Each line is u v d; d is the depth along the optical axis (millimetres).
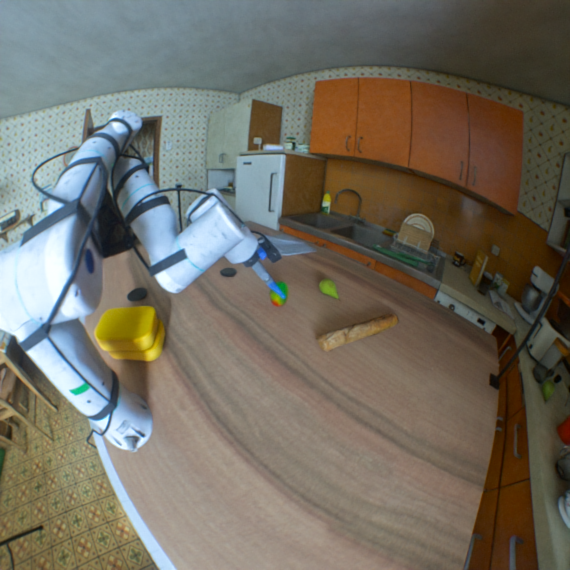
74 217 125
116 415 222
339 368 513
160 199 365
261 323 647
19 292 70
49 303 102
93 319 538
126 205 332
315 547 112
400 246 1228
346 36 530
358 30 423
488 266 967
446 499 127
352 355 553
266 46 795
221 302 720
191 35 464
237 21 410
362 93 912
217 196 429
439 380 449
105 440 224
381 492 209
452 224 1120
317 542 123
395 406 400
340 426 368
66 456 339
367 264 1149
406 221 1279
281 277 903
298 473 274
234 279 860
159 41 406
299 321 668
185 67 958
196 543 95
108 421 200
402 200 1357
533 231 538
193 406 381
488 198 655
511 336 589
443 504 120
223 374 472
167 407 363
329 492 231
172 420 338
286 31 564
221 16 330
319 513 188
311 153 1461
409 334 630
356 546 100
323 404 419
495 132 398
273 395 436
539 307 499
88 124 615
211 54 827
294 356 543
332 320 682
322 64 1073
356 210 1684
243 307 708
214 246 392
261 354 541
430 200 1188
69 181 134
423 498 158
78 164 147
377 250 1127
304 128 1688
